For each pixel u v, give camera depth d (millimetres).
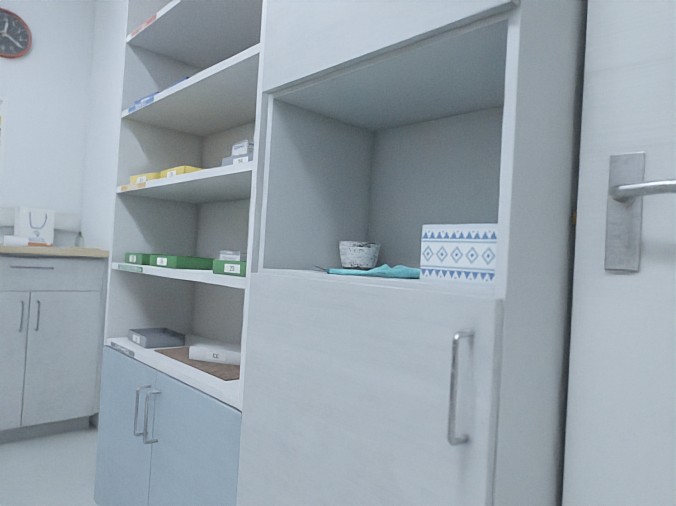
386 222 1130
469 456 592
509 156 595
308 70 860
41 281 2223
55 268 2261
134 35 1551
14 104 2626
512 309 603
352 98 940
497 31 642
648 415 629
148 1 1651
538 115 637
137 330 1601
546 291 670
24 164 2666
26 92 2662
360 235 1152
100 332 2429
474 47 692
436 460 626
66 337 2302
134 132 1632
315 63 846
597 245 683
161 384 1271
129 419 1412
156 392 1261
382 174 1147
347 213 1120
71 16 2804
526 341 632
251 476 919
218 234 1685
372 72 806
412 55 731
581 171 703
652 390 628
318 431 791
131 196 1631
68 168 2817
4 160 2602
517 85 594
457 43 683
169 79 1710
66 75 2795
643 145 649
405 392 667
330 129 1076
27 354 2194
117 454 1464
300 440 822
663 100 636
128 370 1436
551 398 692
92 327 2380
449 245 685
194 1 1314
